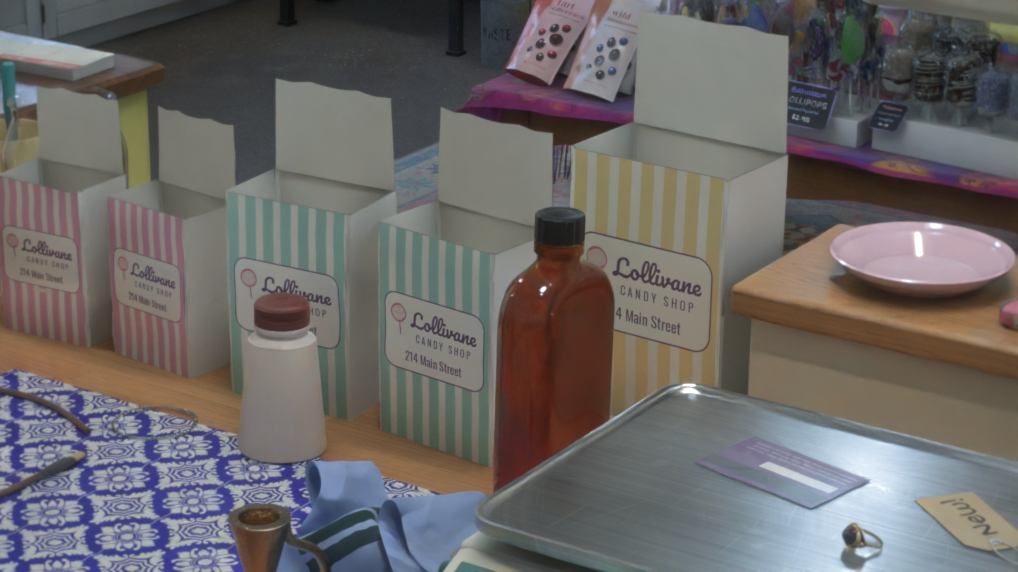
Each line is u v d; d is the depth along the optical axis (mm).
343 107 1760
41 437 1725
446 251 1659
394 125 5718
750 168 1740
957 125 4040
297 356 1669
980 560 1306
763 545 1321
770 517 1354
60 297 1888
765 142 1725
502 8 6138
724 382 1713
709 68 1737
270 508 1337
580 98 4398
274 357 1666
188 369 1830
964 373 1575
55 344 1895
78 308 1882
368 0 6878
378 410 1779
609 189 1720
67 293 1883
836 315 1604
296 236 1734
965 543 1323
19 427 1742
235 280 1773
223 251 1828
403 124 5726
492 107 4529
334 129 1771
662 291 1715
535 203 1682
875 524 1347
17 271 1901
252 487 1650
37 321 1907
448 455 1705
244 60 6255
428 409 1710
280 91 1784
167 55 6295
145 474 1668
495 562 1347
